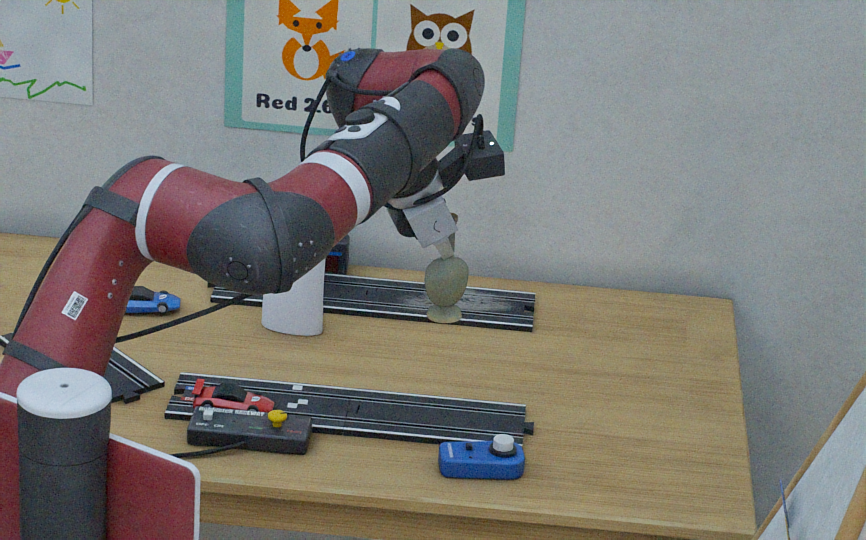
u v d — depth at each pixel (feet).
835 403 10.903
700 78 10.255
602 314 10.393
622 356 10.014
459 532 8.976
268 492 8.825
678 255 10.639
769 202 10.486
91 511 6.493
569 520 8.766
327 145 7.644
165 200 7.342
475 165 8.713
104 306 7.404
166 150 10.628
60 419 6.316
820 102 10.258
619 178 10.497
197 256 7.286
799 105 10.272
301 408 9.332
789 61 10.187
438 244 8.893
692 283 10.695
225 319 10.101
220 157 10.620
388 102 7.868
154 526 6.494
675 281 10.698
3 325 9.912
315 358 9.808
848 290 10.644
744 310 10.733
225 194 7.305
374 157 7.621
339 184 7.472
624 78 10.285
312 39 10.325
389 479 8.900
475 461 8.909
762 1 10.078
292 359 9.786
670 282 10.702
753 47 10.172
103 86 10.517
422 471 8.973
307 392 9.462
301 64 10.381
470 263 10.747
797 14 10.091
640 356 10.025
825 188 10.434
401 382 9.654
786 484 11.116
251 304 10.237
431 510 8.799
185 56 10.419
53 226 10.848
